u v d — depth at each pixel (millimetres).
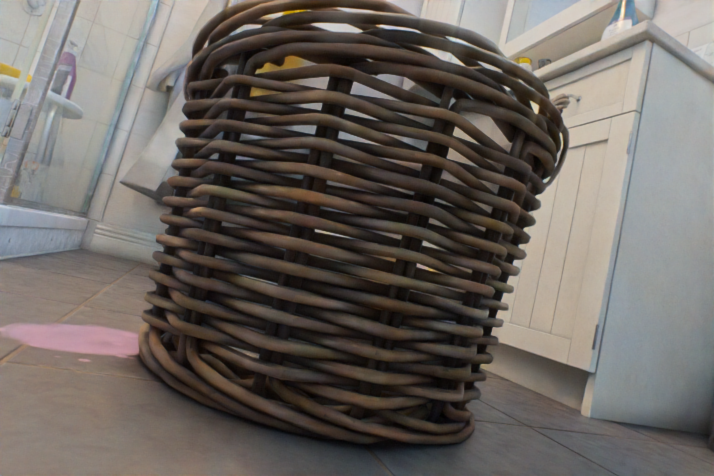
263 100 423
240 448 332
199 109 484
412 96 399
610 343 832
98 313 666
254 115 446
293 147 394
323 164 388
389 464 372
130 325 641
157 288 491
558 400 906
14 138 916
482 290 434
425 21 379
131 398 374
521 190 446
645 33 881
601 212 881
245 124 412
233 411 393
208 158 507
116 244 1760
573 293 898
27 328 494
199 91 504
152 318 470
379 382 383
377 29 388
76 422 307
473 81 391
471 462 424
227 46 430
